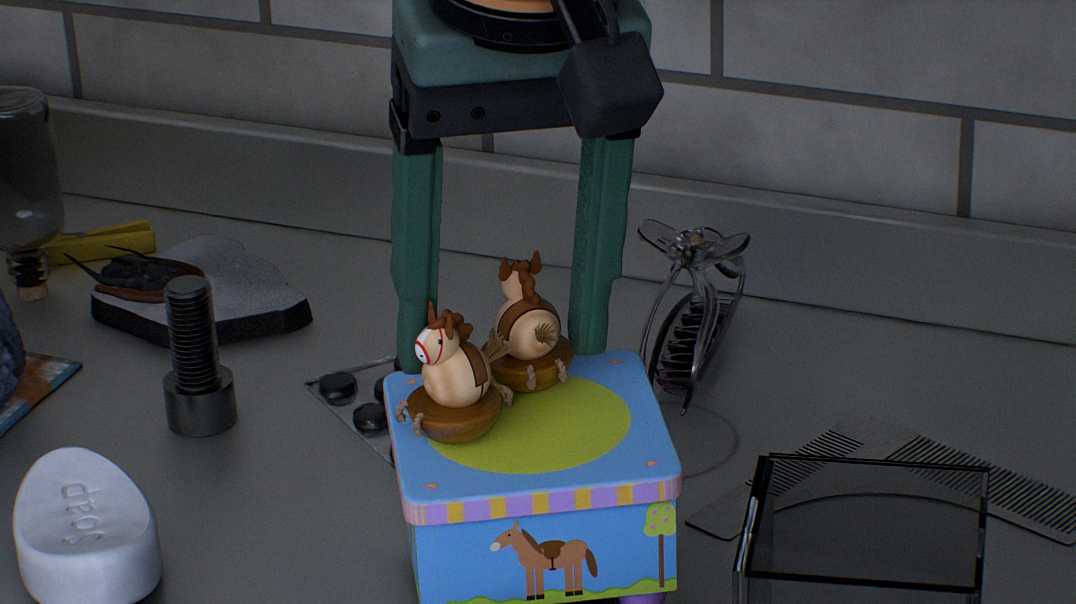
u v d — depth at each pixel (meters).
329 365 1.069
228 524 0.954
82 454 0.944
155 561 0.900
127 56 1.210
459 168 1.144
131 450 1.009
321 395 1.044
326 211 1.186
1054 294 1.052
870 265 1.081
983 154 1.052
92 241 1.170
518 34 0.774
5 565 0.933
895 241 1.071
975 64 1.034
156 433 1.021
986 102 1.041
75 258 1.171
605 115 0.725
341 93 1.170
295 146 1.175
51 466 0.938
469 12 0.775
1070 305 1.051
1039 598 0.888
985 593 0.892
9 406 1.041
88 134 1.223
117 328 1.108
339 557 0.930
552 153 1.139
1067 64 1.018
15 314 1.126
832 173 1.086
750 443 0.996
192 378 1.008
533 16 0.772
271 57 1.176
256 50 1.178
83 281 1.154
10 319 1.021
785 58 1.069
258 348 1.086
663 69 1.095
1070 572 0.903
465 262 1.158
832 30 1.054
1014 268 1.054
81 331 1.108
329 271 1.154
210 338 1.005
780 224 1.090
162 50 1.200
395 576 0.917
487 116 0.804
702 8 1.073
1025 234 1.048
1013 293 1.060
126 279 1.115
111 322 1.109
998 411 1.012
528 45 0.777
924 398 1.024
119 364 1.077
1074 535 0.923
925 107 1.053
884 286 1.083
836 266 1.088
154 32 1.197
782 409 1.020
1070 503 0.943
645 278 1.132
